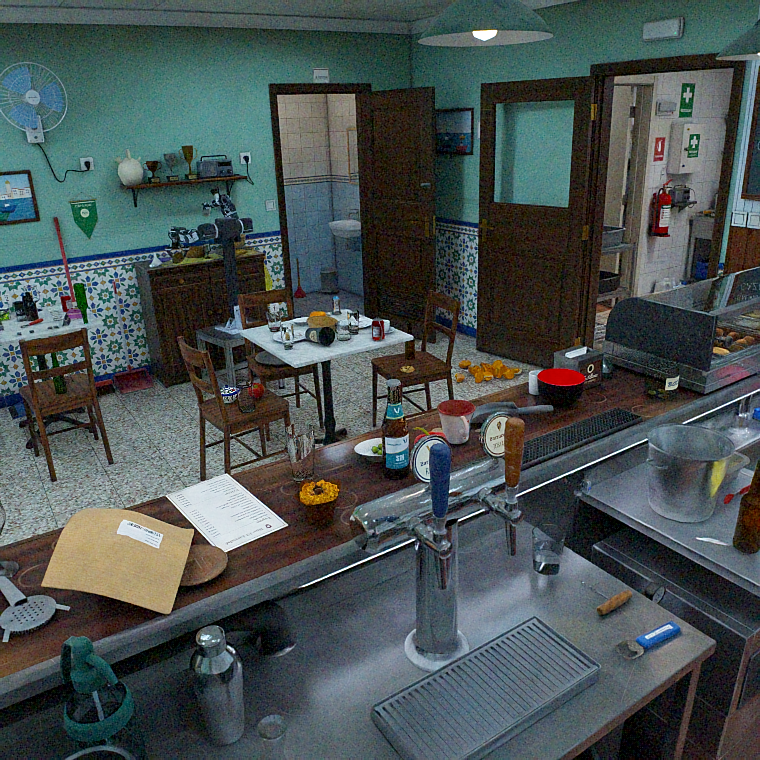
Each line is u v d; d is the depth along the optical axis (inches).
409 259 221.78
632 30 154.33
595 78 165.35
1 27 159.99
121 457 155.04
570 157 178.45
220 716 41.42
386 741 42.68
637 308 78.24
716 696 62.19
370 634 51.87
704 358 72.32
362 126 220.39
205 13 182.41
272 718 40.30
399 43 220.39
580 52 167.87
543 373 74.23
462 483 45.06
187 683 47.73
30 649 40.74
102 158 181.53
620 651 48.71
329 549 49.67
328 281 291.95
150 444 160.95
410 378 148.86
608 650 49.27
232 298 180.56
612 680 46.59
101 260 189.24
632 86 229.61
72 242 183.60
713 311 71.36
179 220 198.07
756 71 133.30
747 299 76.34
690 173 250.65
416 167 208.30
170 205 195.35
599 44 162.68
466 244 222.93
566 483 68.86
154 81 182.97
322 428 166.15
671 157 239.12
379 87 221.16
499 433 45.98
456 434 64.13
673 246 257.85
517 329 203.02
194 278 189.90
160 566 44.83
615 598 53.28
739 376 76.50
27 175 172.55
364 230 237.20
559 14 170.41
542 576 57.66
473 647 50.17
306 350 132.08
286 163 275.03
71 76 171.55
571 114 174.84
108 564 43.38
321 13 194.79
